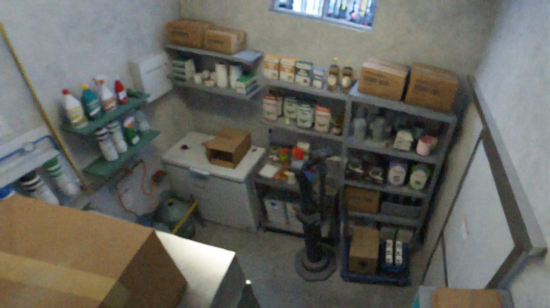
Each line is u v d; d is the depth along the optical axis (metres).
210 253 0.598
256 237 2.378
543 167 1.123
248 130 2.342
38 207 0.239
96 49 0.886
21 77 0.511
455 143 2.654
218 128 2.237
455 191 2.310
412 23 2.160
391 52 2.265
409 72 2.401
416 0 2.058
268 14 1.818
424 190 2.705
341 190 2.435
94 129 0.880
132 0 1.045
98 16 0.841
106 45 0.950
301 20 1.927
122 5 0.982
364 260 2.381
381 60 2.171
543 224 1.034
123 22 1.030
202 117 2.122
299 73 1.994
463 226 1.794
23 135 0.548
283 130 2.440
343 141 2.158
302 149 2.434
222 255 0.616
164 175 1.672
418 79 2.060
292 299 2.075
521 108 1.434
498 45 2.026
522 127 1.380
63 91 0.687
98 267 0.259
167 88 1.558
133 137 1.235
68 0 0.643
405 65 2.264
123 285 0.282
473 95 2.140
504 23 2.001
